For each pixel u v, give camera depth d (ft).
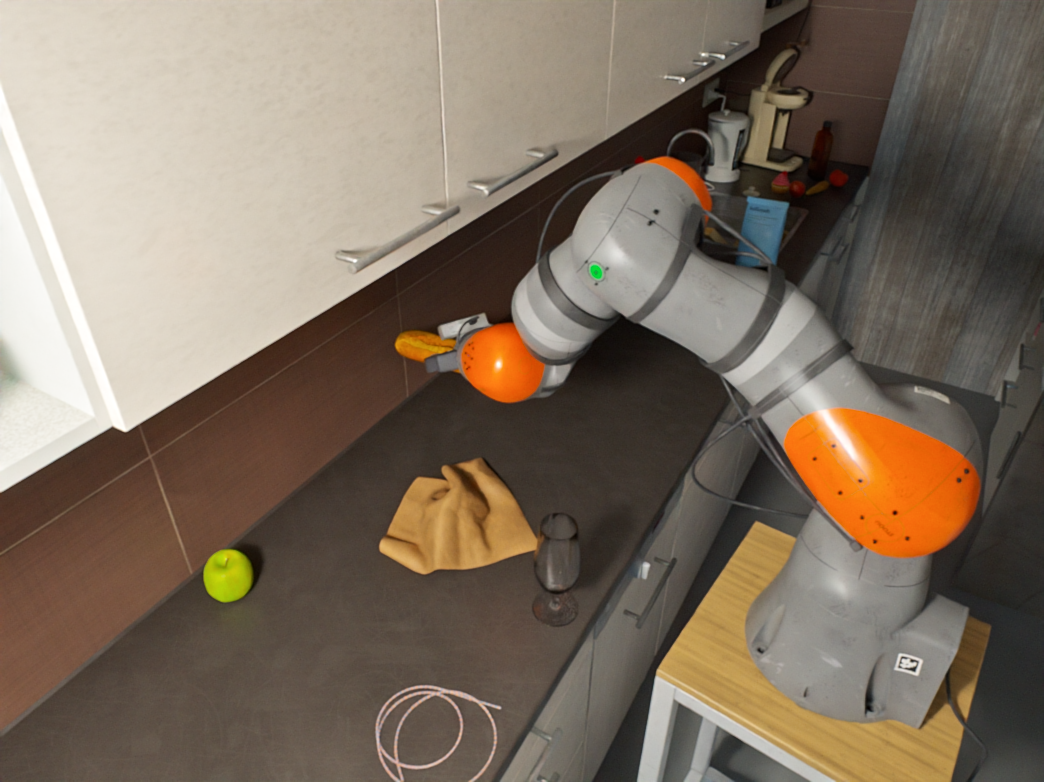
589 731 5.043
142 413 2.207
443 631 3.872
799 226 8.233
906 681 3.236
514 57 3.379
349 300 4.669
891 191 9.843
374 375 5.126
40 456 2.040
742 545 4.192
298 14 2.278
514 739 3.391
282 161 2.390
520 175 3.442
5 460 1.988
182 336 2.251
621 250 2.738
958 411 2.840
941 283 10.072
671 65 5.082
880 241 10.214
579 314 3.297
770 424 2.939
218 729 3.434
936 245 9.878
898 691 3.265
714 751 6.245
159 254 2.103
